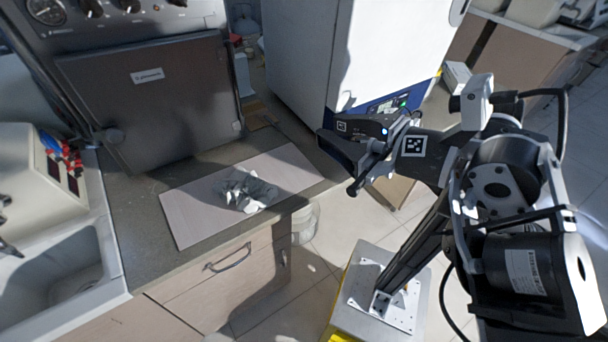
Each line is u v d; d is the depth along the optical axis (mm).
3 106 747
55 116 823
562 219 193
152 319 787
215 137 826
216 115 775
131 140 682
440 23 785
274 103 1099
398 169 275
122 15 530
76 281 747
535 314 191
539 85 1949
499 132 411
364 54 689
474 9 2089
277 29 874
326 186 820
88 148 864
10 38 620
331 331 985
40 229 663
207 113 754
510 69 2052
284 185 811
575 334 189
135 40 571
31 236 655
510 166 210
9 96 758
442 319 1370
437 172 248
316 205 1798
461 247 216
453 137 234
